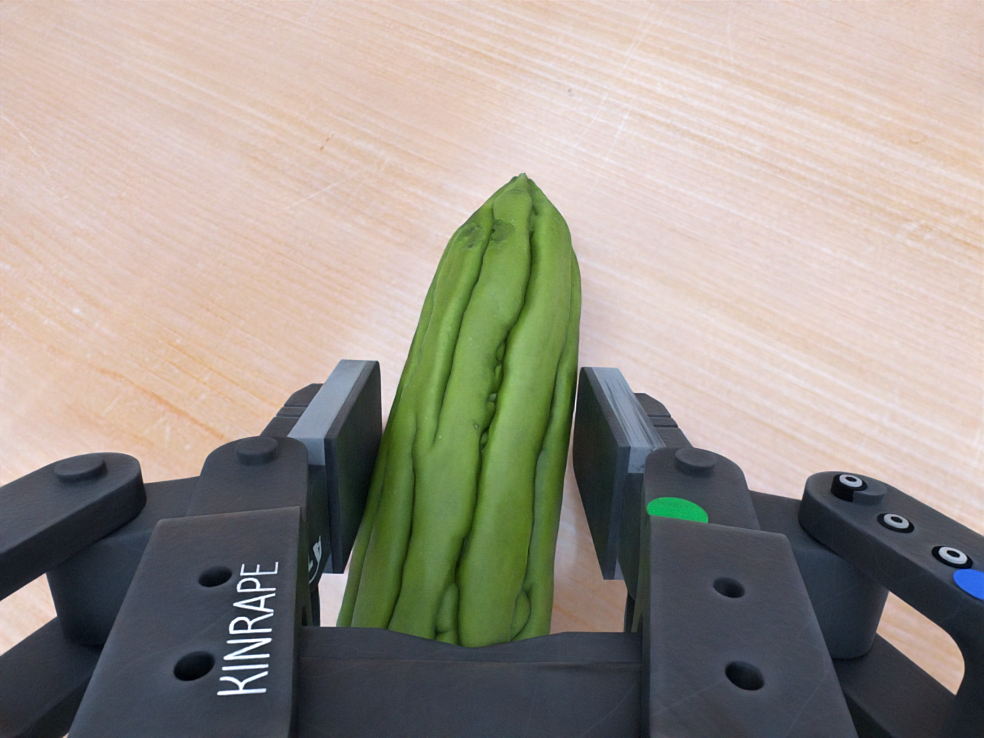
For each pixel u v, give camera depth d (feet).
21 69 0.597
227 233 0.519
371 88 0.551
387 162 0.526
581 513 0.429
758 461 0.429
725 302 0.464
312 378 0.475
